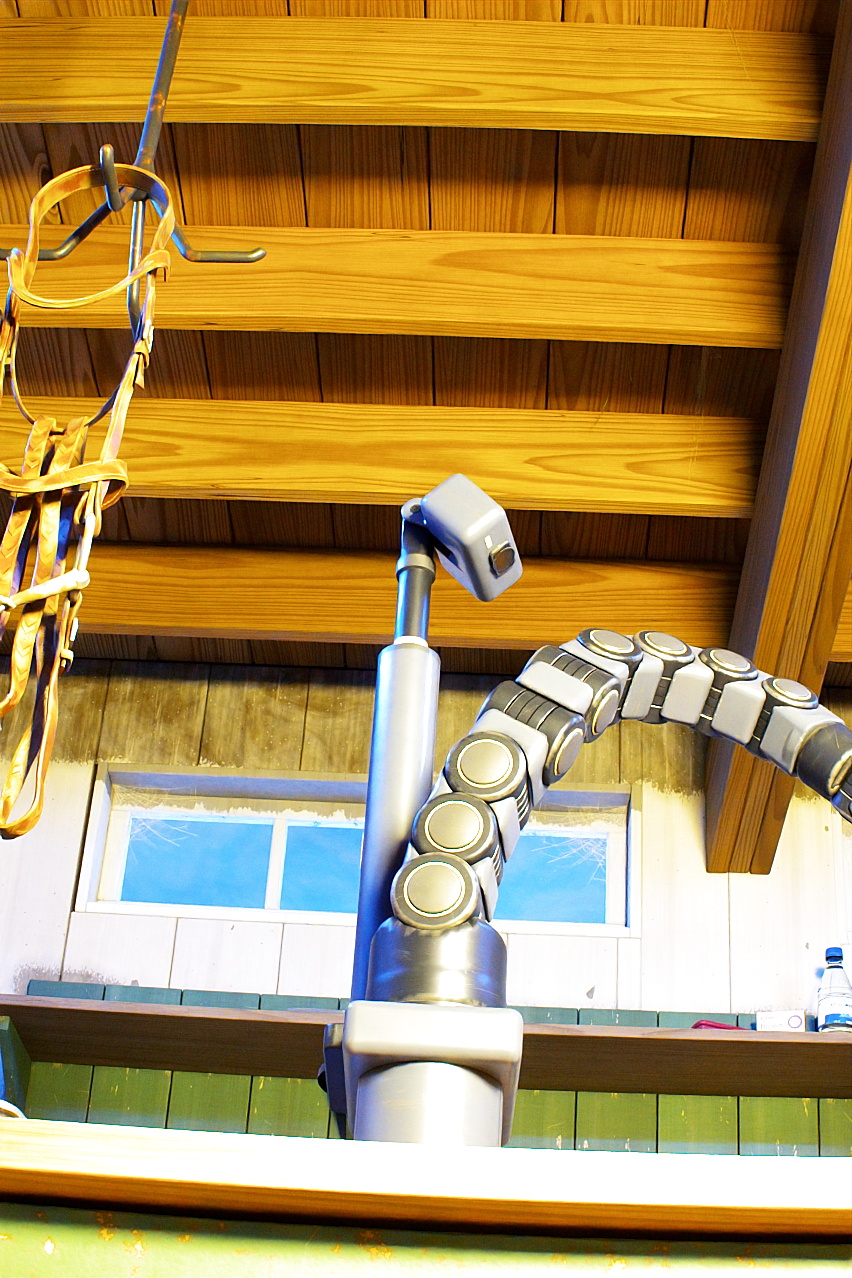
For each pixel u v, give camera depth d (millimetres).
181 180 2883
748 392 3196
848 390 2555
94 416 1613
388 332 2865
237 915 3646
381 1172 1019
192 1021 3264
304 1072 3421
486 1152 1024
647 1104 3407
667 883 3667
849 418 2601
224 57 2568
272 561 3596
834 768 1535
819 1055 3241
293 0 2594
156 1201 1048
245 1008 3525
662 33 2579
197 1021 3263
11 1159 1025
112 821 3849
